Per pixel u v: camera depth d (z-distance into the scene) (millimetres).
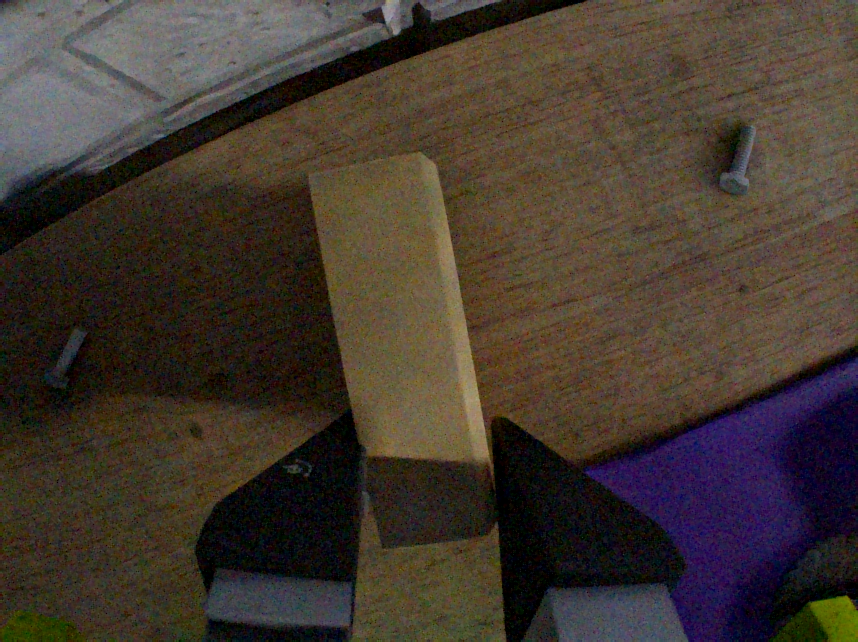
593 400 201
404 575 211
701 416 199
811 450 193
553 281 199
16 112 152
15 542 225
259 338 208
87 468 218
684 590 200
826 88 186
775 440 194
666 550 86
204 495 214
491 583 209
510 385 203
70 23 130
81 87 160
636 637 74
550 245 198
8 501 223
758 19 186
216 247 206
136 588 221
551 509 98
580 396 202
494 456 131
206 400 211
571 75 193
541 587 85
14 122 157
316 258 204
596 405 202
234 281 207
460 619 211
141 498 217
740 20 187
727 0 186
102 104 176
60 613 226
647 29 190
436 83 197
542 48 193
